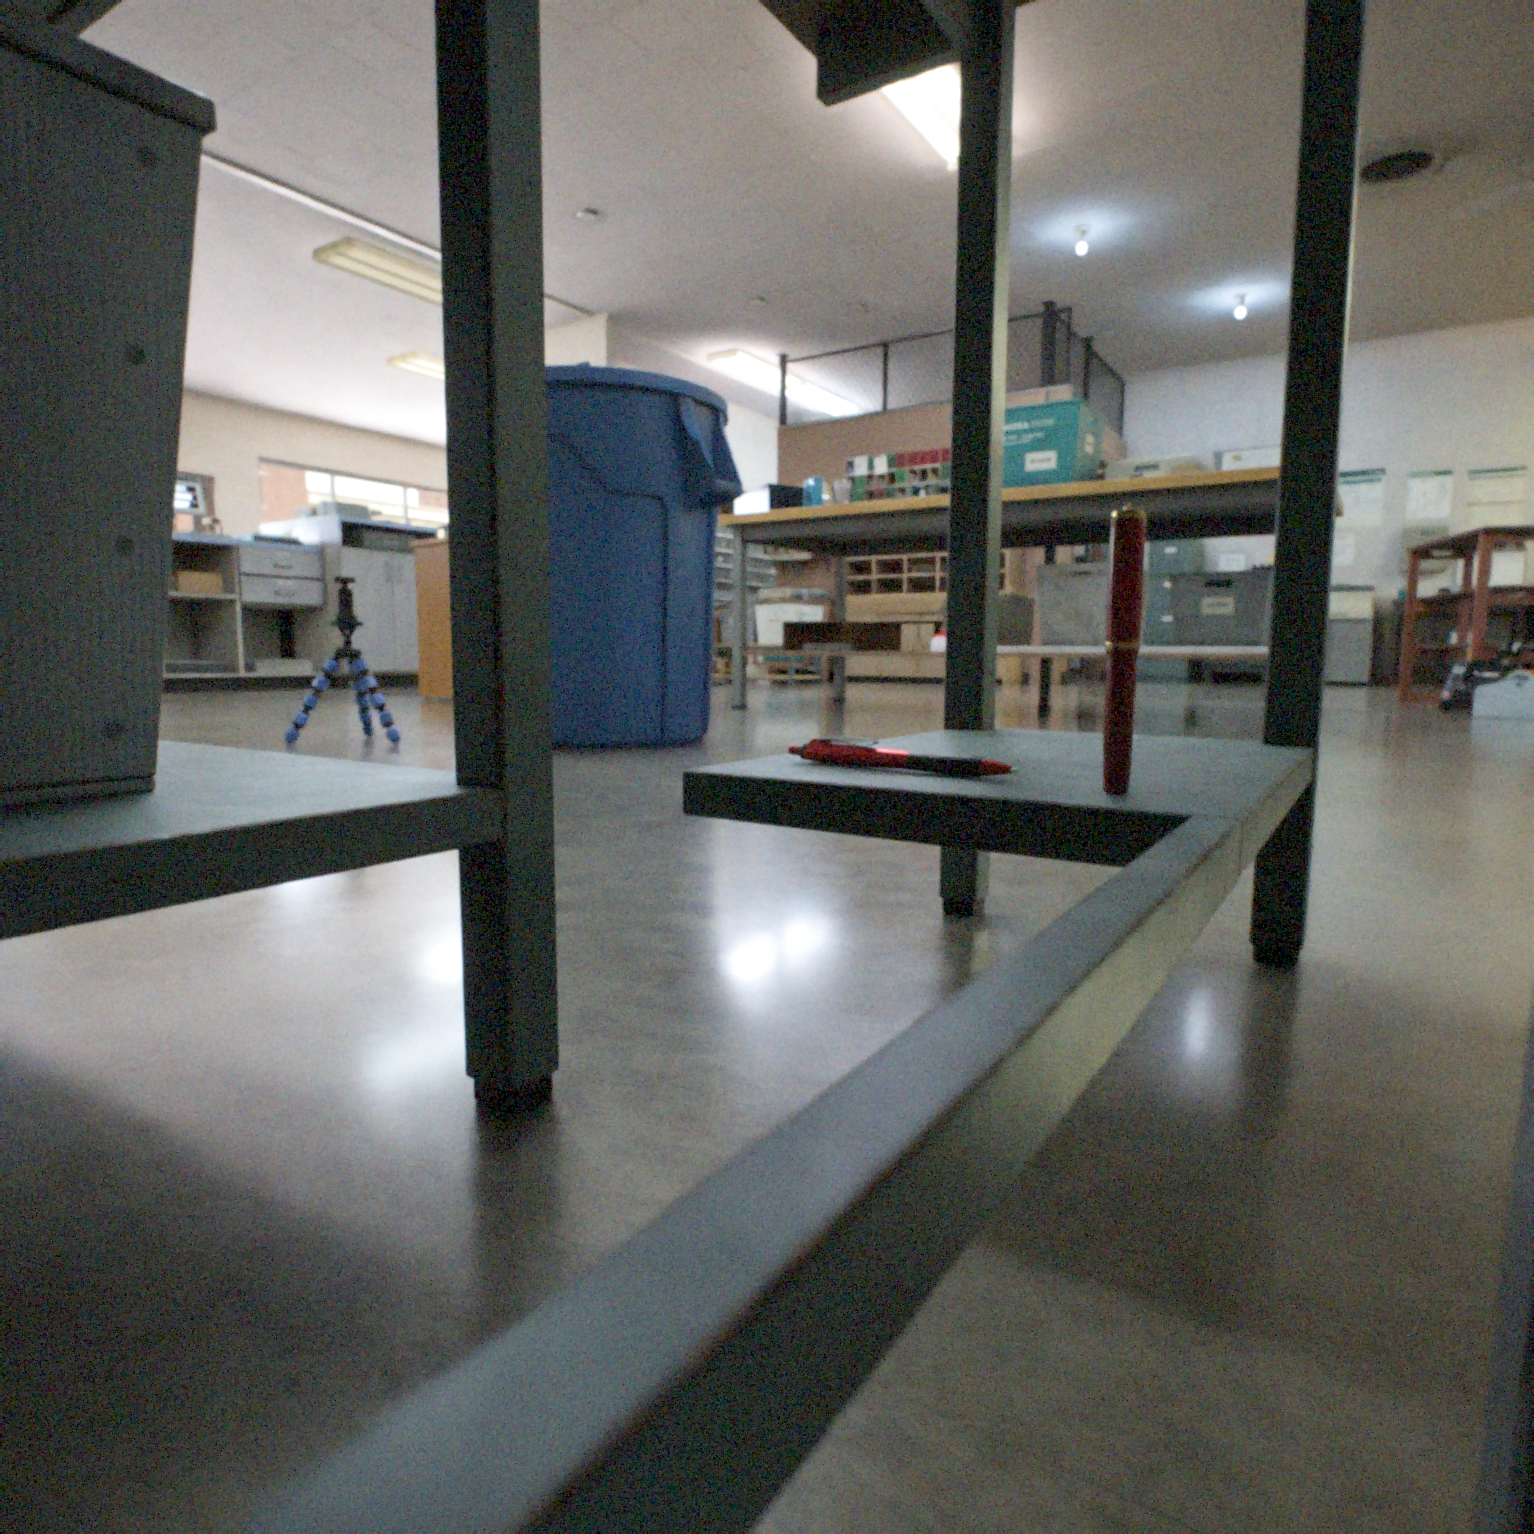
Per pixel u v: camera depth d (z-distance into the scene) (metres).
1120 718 0.425
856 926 0.792
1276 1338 0.312
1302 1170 0.416
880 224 6.281
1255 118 4.988
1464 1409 0.282
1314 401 0.648
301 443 11.507
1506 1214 0.382
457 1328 0.315
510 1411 0.077
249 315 8.012
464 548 0.437
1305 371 0.649
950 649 0.808
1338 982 0.659
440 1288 0.335
